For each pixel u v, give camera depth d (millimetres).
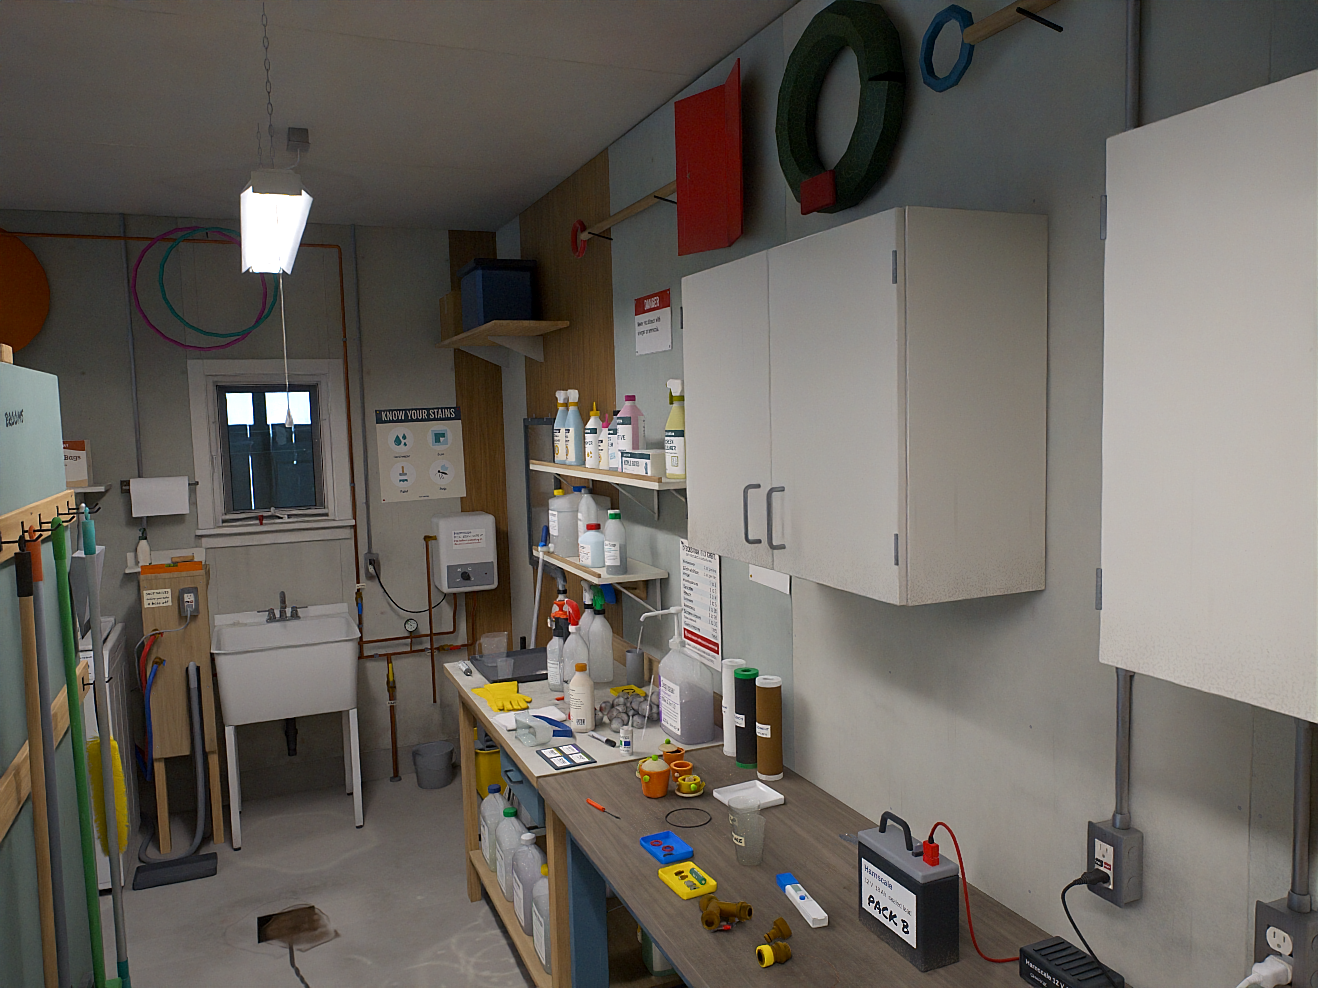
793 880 1867
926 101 1868
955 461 1561
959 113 1786
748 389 1951
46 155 3366
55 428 2615
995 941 1671
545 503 4395
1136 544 1117
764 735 2412
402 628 4944
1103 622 1167
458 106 2955
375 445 4830
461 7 2239
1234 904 1368
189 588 4063
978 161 1748
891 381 1520
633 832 2142
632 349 3345
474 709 3163
